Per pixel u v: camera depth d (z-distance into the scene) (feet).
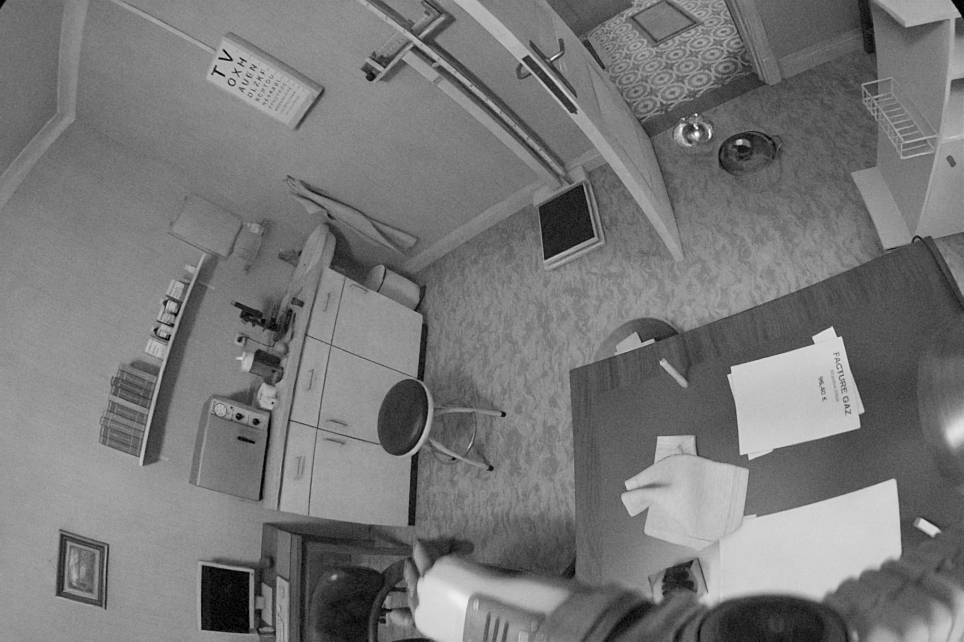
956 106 1.110
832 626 0.200
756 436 1.595
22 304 3.311
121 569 3.546
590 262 6.073
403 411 5.175
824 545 1.110
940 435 0.375
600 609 0.385
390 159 6.735
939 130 1.215
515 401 6.141
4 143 2.502
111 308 4.780
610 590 0.422
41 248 3.700
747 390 1.716
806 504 1.268
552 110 5.731
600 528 2.024
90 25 2.773
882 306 1.237
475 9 2.236
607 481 2.121
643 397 2.167
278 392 5.727
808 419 1.414
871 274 1.317
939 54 0.810
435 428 5.696
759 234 4.119
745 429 1.652
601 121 3.463
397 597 6.192
